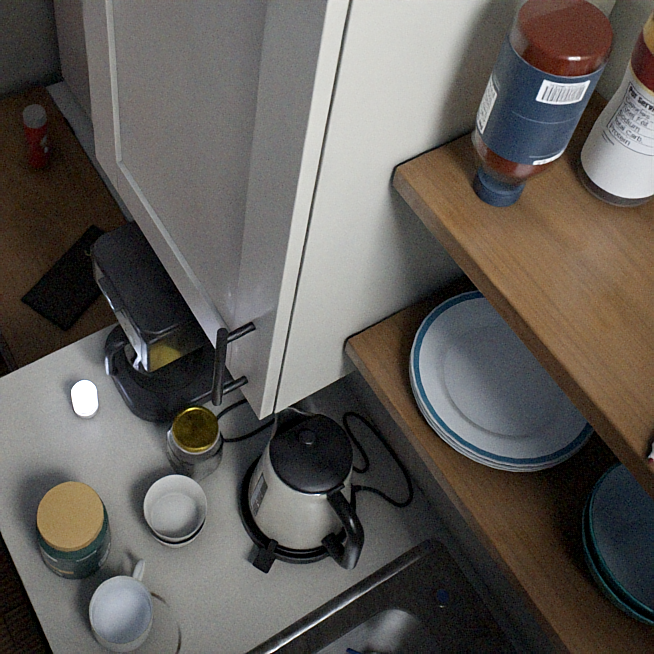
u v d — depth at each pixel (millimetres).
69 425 1694
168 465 1658
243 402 1727
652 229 864
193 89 1002
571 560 999
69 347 1784
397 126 855
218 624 1510
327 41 715
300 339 1082
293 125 805
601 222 867
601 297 820
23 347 2267
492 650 1493
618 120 822
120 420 1703
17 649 2299
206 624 1510
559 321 805
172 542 1581
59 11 2551
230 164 989
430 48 792
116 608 1511
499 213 868
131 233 1549
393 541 1596
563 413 1072
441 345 1113
